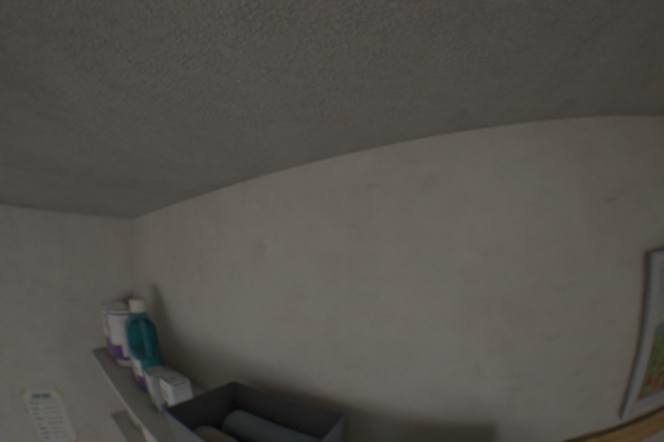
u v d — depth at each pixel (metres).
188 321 0.707
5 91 0.089
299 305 0.507
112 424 0.658
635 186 0.227
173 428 0.334
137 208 0.799
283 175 0.554
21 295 0.459
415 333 0.395
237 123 0.333
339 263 0.472
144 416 0.423
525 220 0.329
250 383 0.562
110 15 0.105
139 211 0.855
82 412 0.547
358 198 0.465
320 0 0.150
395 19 0.171
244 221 0.601
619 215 0.245
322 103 0.305
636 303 0.210
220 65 0.211
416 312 0.399
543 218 0.315
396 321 0.413
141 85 0.207
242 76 0.235
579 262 0.279
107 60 0.151
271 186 0.568
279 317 0.529
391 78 0.256
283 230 0.540
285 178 0.550
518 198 0.337
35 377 0.401
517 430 0.279
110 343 0.705
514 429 0.283
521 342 0.311
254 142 0.402
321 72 0.243
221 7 0.142
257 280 0.566
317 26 0.178
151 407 0.474
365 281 0.446
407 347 0.398
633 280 0.220
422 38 0.191
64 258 0.690
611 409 0.188
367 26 0.180
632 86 0.160
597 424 0.195
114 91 0.199
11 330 0.365
